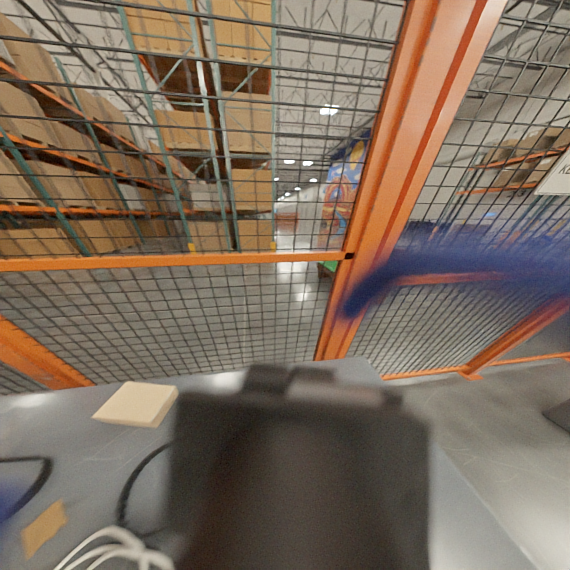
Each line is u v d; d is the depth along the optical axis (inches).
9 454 11.23
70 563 7.70
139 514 8.97
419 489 2.37
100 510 9.09
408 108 12.14
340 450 2.18
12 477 10.24
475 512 9.04
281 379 3.34
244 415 2.63
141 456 11.14
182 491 2.63
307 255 18.82
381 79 11.83
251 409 2.63
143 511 9.06
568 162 16.29
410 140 13.29
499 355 42.07
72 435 12.20
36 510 9.09
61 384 25.96
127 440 11.93
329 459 1.99
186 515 2.60
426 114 12.48
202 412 2.69
